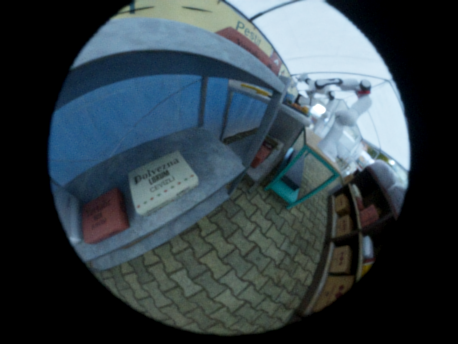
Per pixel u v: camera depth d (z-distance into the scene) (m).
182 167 0.315
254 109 1.574
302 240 0.557
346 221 0.423
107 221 0.092
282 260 0.427
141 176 0.237
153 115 0.576
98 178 0.177
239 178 0.543
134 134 0.525
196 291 0.193
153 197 0.208
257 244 0.553
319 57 0.574
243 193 0.915
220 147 0.550
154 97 0.498
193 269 0.329
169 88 0.532
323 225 0.664
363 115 1.155
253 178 0.853
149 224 0.187
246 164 0.458
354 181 0.613
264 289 0.229
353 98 1.321
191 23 0.200
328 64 0.630
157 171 0.272
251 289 0.240
